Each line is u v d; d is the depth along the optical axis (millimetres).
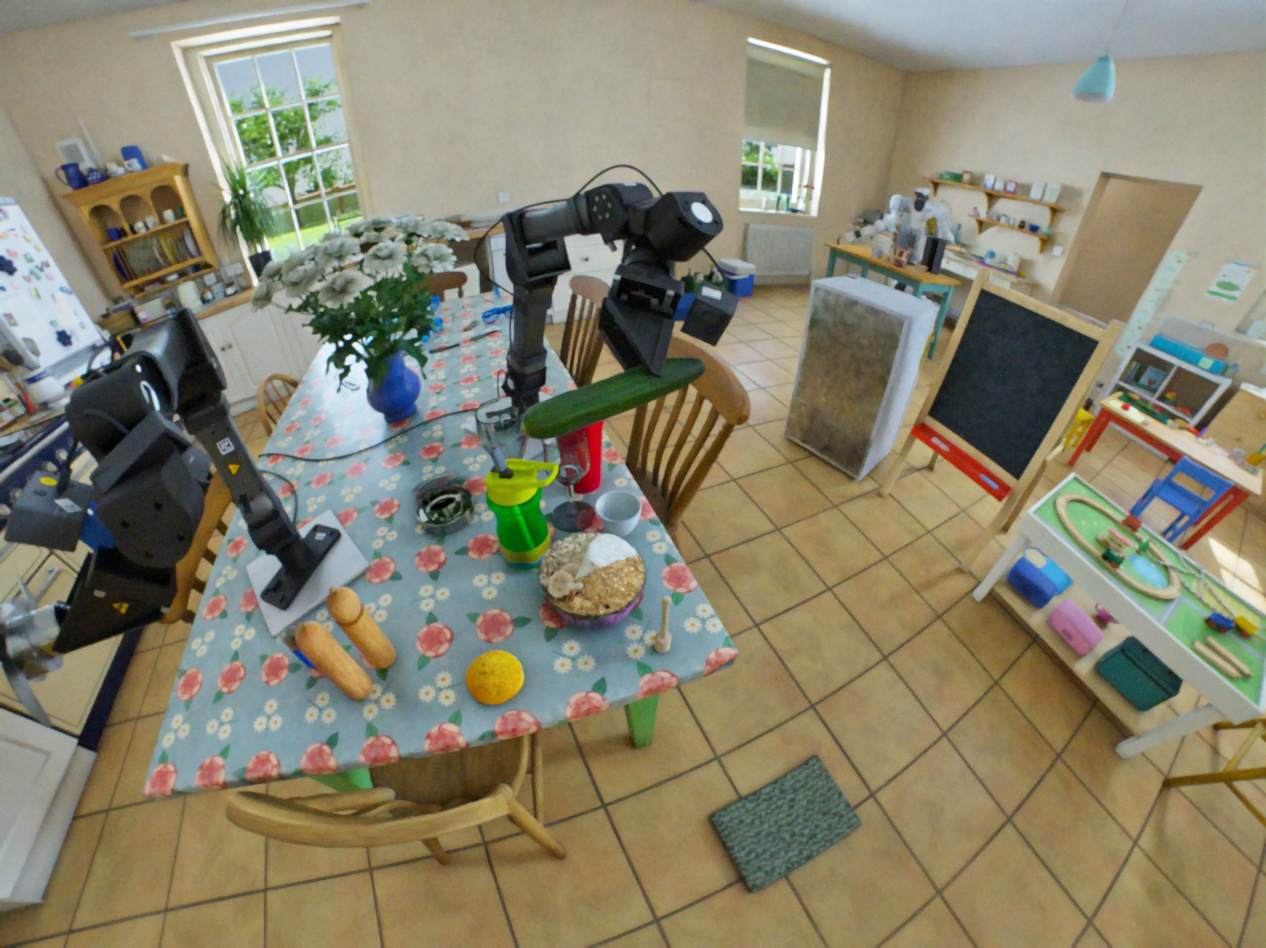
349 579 639
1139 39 1449
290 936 657
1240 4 921
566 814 993
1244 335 1697
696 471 1026
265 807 360
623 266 417
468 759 744
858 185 4159
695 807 1002
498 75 2435
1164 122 1667
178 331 327
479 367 1221
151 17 1300
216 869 733
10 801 576
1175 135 1645
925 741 1057
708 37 2663
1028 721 1031
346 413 1070
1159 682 808
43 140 1359
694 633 586
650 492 1243
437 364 1261
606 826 968
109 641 1058
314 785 972
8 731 631
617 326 473
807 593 1530
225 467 461
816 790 984
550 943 730
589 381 1603
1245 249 1536
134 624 246
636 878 861
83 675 909
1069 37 1701
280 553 590
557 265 670
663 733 1174
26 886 546
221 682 481
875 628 1392
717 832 942
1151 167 1853
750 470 2064
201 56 1615
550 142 2958
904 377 1705
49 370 1240
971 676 1194
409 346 892
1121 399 1858
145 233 1879
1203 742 822
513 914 779
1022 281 2917
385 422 1017
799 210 4176
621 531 690
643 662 555
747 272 4053
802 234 4302
